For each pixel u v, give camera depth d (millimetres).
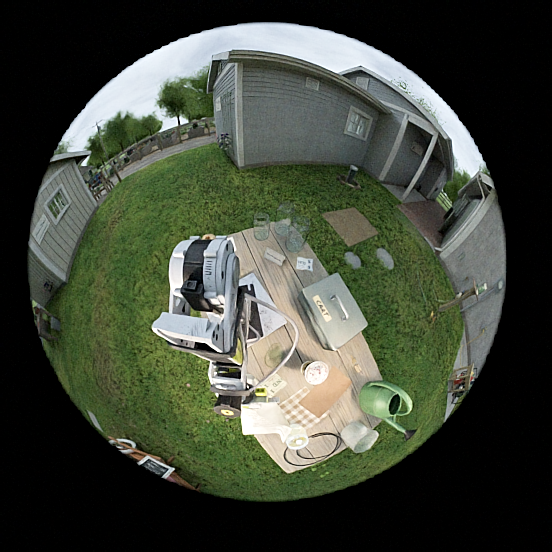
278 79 1096
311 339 472
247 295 206
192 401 732
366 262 1548
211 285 135
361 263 1579
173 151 4483
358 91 1082
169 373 828
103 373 549
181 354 973
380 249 1727
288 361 429
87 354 556
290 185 2397
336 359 427
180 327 101
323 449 187
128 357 806
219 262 137
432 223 2710
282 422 259
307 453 183
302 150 2735
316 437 237
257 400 279
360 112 1810
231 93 1400
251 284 555
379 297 1329
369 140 2718
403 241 1875
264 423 288
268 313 508
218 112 2768
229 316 140
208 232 1696
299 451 196
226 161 3023
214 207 1989
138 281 1284
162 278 1337
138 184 2710
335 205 2140
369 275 1479
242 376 225
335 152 2990
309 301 466
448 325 966
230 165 2857
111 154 20032
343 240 1754
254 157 2553
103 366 608
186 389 801
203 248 144
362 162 3510
